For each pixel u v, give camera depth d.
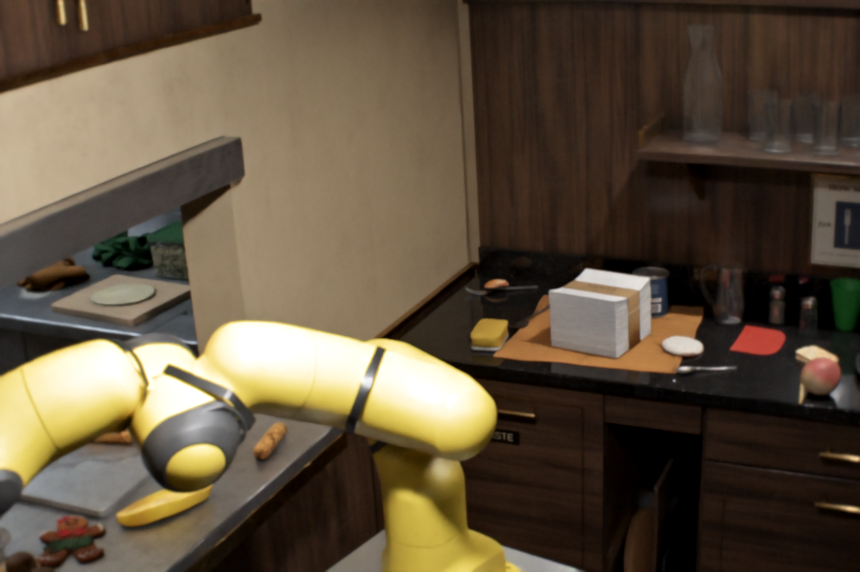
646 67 2.707
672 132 2.686
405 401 1.388
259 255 2.191
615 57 2.731
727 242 2.769
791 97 2.584
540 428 2.544
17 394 1.201
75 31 1.642
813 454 2.290
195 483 1.260
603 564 2.607
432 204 2.875
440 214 2.925
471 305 2.872
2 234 1.530
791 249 2.705
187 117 1.943
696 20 2.617
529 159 2.916
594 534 2.578
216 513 1.827
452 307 2.866
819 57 2.525
